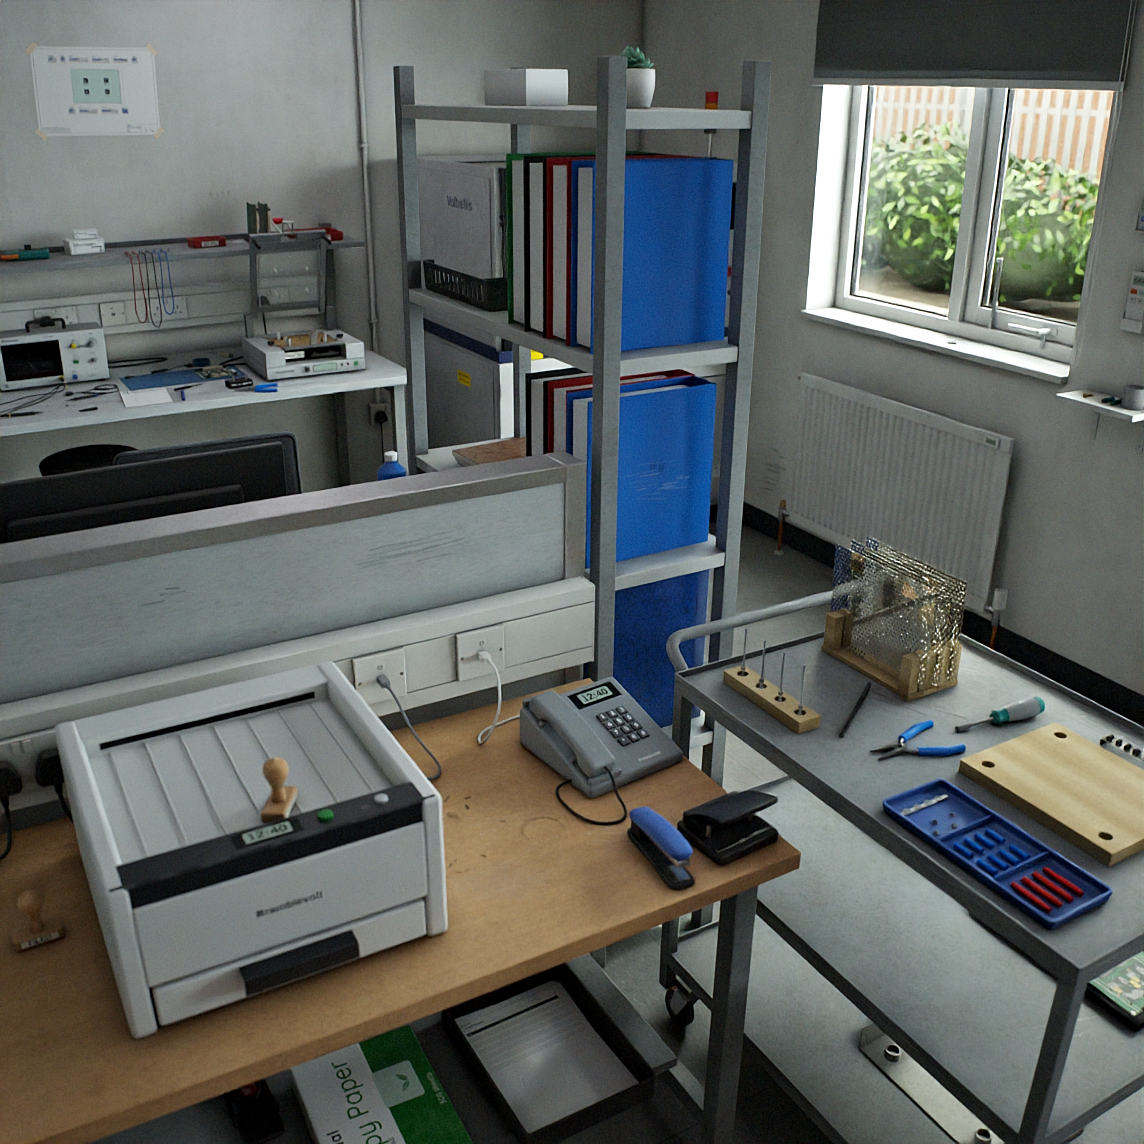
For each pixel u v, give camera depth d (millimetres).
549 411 2138
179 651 1704
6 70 3754
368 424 4880
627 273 1937
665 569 2127
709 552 2187
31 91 3814
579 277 1959
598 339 1898
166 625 1680
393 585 1851
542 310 2081
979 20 3354
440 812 1382
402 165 2484
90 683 1651
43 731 1583
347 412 4813
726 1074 1807
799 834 2051
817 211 4183
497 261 3994
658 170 1896
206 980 1292
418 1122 1732
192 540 1651
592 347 1955
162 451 2604
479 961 1409
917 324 4026
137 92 3983
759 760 3192
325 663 1684
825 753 1749
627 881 1556
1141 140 3002
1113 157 3086
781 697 1871
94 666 1646
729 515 2158
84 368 3896
